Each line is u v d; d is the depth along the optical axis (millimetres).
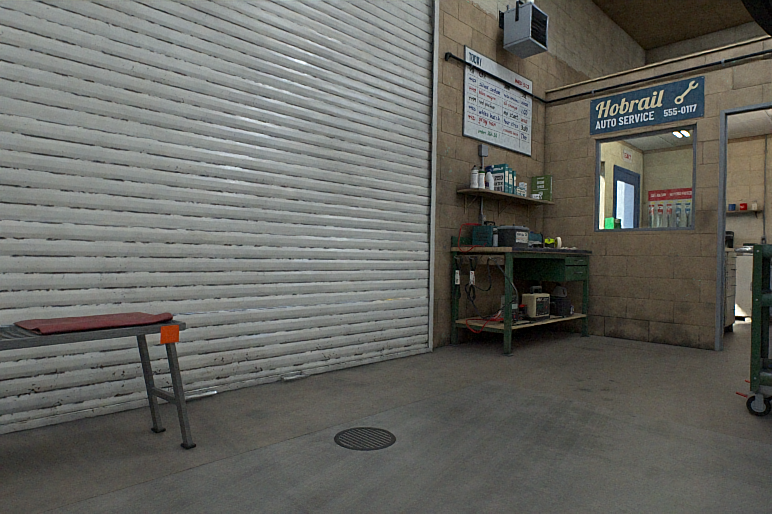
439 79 4025
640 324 4579
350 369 3226
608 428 2184
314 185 3082
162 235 2423
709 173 4191
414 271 3752
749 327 5702
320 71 3122
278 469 1706
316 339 3098
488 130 4517
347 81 3281
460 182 4251
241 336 2731
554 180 5215
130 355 2320
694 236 4267
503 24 4679
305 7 3044
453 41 4150
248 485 1584
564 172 5132
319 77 3123
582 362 3581
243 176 2737
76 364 2164
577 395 2707
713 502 1528
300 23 3023
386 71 3546
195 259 2547
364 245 3379
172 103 2466
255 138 2795
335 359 3209
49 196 2098
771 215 6393
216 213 2629
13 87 2012
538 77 5187
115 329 1657
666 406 2532
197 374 2552
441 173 4064
